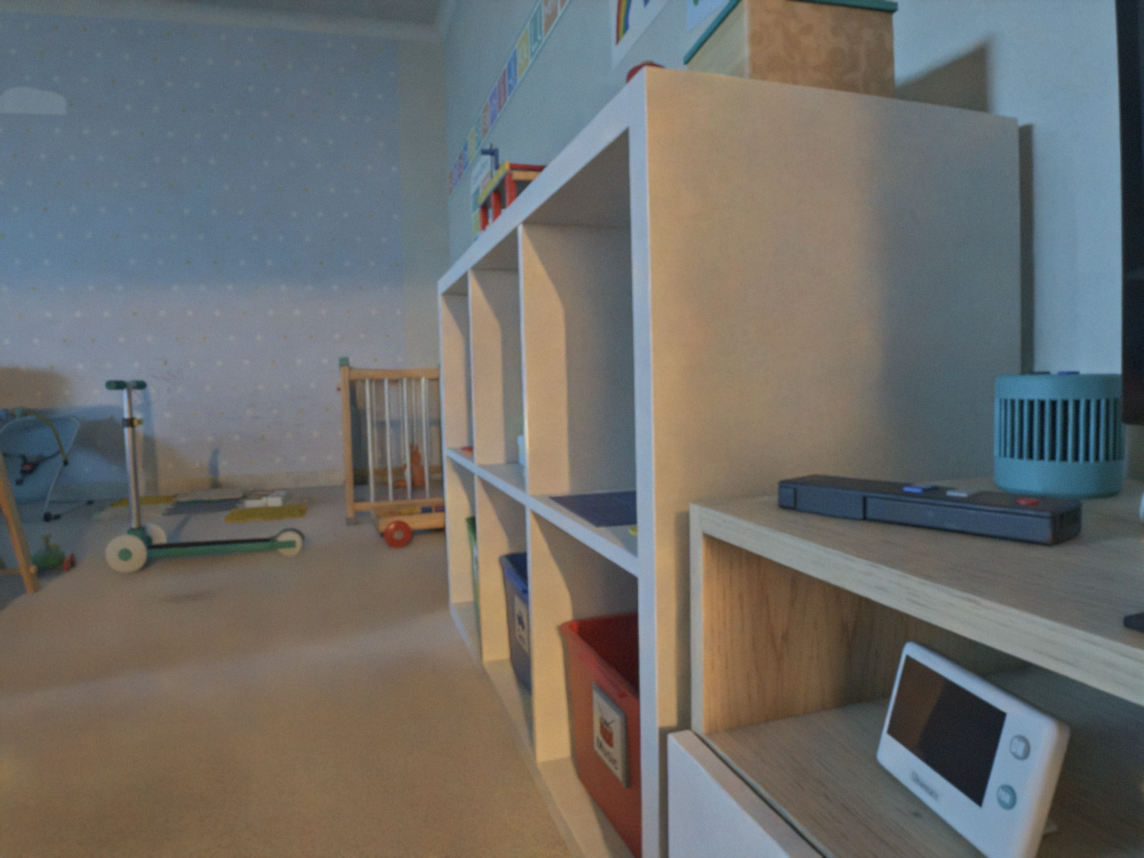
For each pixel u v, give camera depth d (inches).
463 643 60.04
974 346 25.43
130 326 143.43
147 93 141.87
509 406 52.02
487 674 50.44
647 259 21.67
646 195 21.52
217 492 142.02
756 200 22.52
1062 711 20.56
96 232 140.60
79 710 47.50
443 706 48.20
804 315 23.25
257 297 150.39
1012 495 15.76
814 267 23.27
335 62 152.34
